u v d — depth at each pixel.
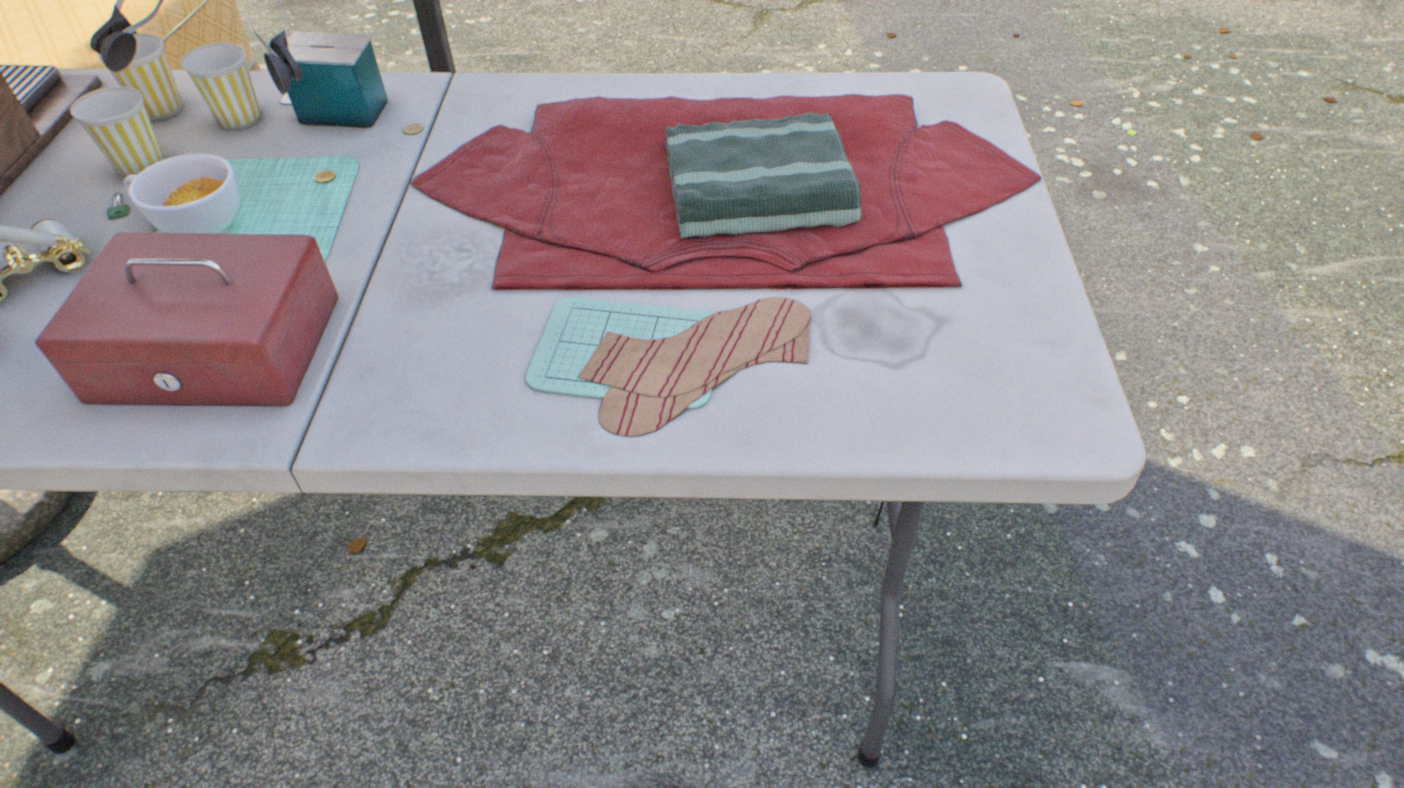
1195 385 1.872
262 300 0.855
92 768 1.398
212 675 1.491
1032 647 1.496
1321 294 2.045
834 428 0.849
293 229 1.061
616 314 0.953
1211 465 1.736
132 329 0.832
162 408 0.881
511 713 1.437
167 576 1.617
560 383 0.889
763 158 1.064
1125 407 0.860
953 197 1.072
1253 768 1.365
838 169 1.036
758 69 2.760
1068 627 1.518
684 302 0.969
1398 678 1.455
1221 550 1.612
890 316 0.949
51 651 1.527
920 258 1.003
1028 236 1.032
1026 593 1.561
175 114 1.232
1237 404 1.836
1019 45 2.821
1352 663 1.472
